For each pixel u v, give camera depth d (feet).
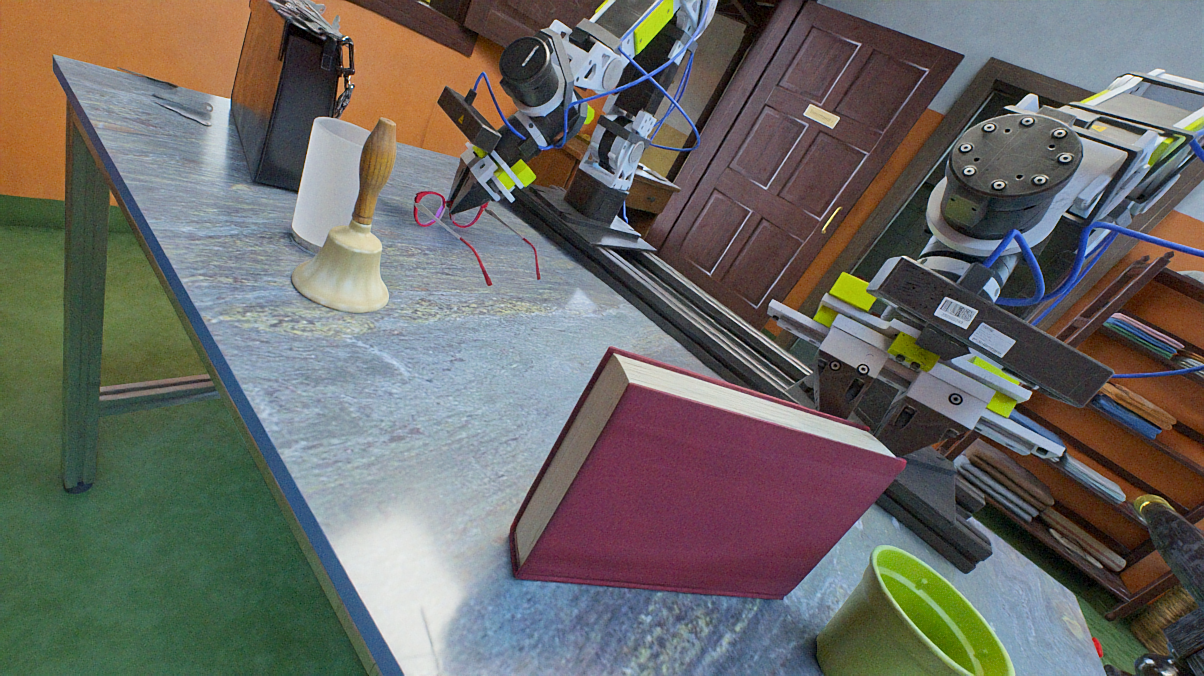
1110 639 7.646
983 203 0.953
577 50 2.030
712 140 12.217
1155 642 7.907
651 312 2.539
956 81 9.813
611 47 2.094
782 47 10.975
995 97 17.858
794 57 10.864
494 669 0.814
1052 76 8.997
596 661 0.906
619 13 2.212
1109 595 9.095
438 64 6.026
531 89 1.928
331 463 0.990
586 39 2.132
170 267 1.258
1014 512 8.863
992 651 1.047
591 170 2.907
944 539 1.887
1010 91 9.605
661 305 2.501
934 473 2.152
